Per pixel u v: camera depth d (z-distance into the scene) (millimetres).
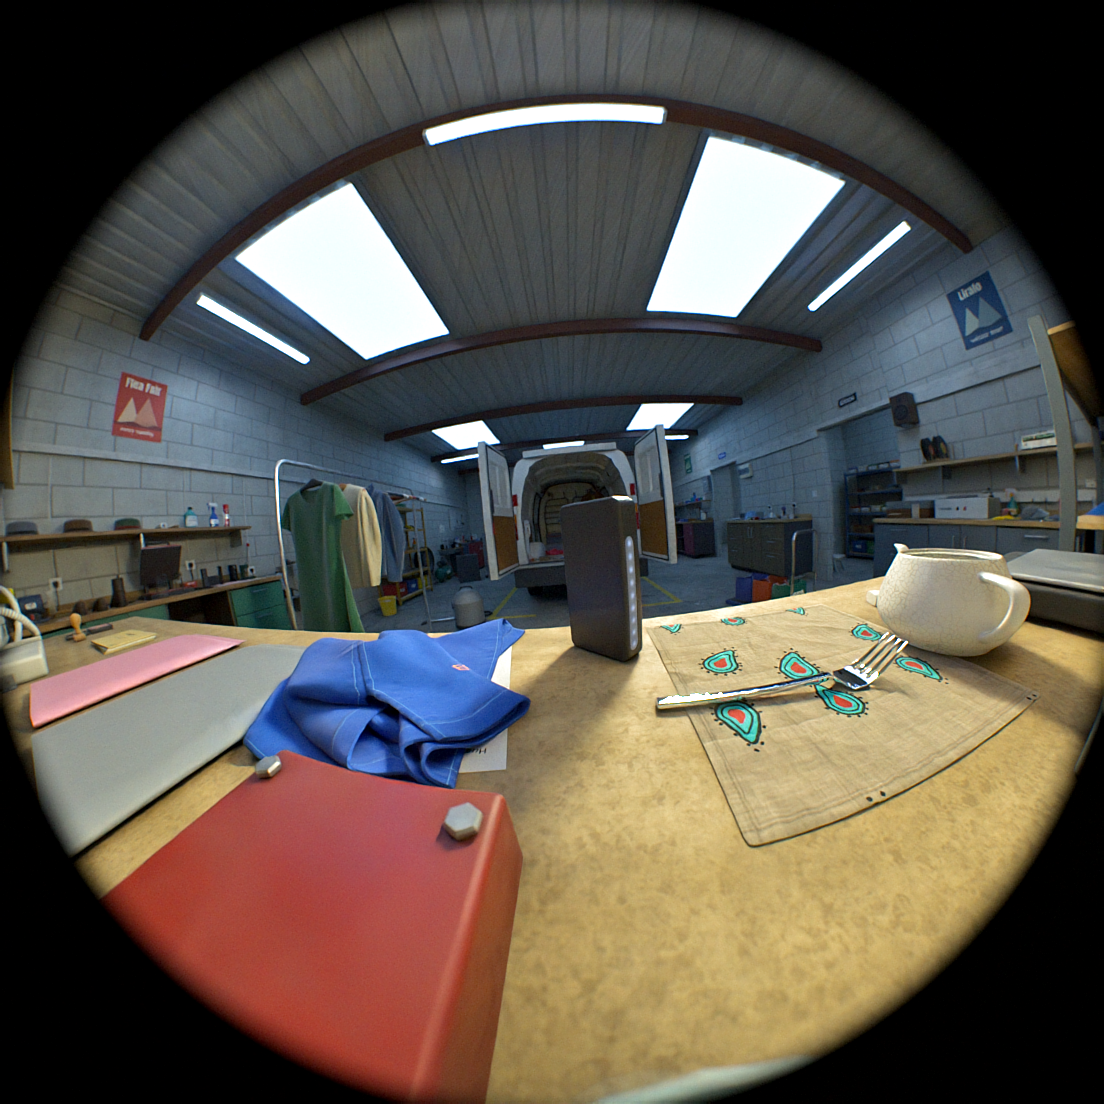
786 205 814
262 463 2179
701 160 690
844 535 4135
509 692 182
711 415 5249
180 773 64
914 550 160
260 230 666
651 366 3427
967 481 984
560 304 2161
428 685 183
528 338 2475
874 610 216
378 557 1518
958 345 726
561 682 215
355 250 1133
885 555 1607
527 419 5158
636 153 730
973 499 825
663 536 2627
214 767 85
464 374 3249
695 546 6156
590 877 66
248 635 342
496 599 4267
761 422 3821
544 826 90
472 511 9223
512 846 66
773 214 919
